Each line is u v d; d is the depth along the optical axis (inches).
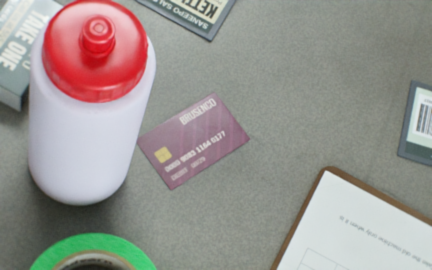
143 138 35.33
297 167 36.10
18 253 33.11
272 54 37.55
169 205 34.68
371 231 35.55
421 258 35.54
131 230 34.11
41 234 33.48
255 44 37.57
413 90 38.00
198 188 35.11
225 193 35.23
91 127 27.46
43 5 35.10
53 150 29.67
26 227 33.47
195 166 35.32
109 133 28.13
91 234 32.35
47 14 35.01
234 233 34.77
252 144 36.09
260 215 35.18
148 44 26.90
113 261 32.63
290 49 37.78
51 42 26.19
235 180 35.47
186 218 34.63
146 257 32.42
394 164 36.88
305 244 34.91
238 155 35.84
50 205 33.89
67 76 25.96
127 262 32.24
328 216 35.45
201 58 36.94
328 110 37.16
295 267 34.54
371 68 38.14
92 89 26.04
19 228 33.41
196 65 36.80
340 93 37.51
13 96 33.94
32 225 33.53
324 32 38.32
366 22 38.83
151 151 35.21
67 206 33.99
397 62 38.45
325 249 34.98
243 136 36.08
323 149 36.55
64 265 32.19
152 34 36.91
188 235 34.43
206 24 37.37
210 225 34.71
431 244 35.81
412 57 38.66
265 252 34.73
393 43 38.72
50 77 26.54
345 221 35.50
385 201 36.14
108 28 25.83
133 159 35.04
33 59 27.01
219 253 34.41
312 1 38.71
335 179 36.01
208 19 37.46
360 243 35.31
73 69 26.03
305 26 38.25
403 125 37.39
